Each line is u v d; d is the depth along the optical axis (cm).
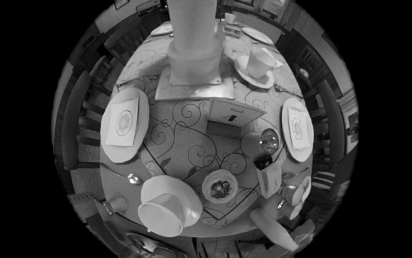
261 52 18.9
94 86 18.8
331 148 12.6
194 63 15.1
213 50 15.2
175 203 12.9
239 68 23.4
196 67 16.2
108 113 19.1
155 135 19.9
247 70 23.4
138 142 17.5
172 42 16.0
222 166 19.0
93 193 59.2
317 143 21.7
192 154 19.3
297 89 25.8
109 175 16.5
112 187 15.7
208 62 15.7
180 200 16.3
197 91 21.2
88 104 17.5
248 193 17.6
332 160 10.5
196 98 21.3
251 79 23.2
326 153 35.2
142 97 19.9
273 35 94.9
